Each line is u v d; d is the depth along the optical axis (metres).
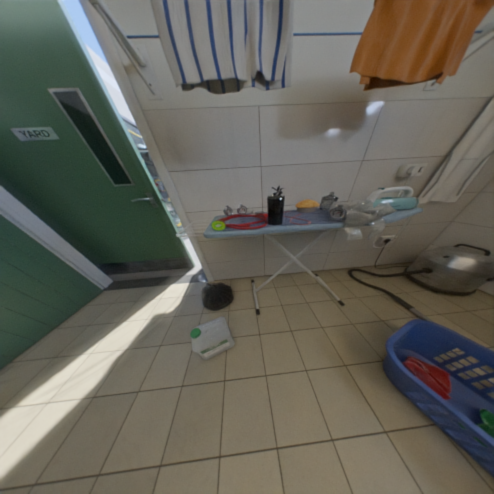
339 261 1.279
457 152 0.752
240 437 0.479
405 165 0.770
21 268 0.811
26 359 0.754
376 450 0.441
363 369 0.630
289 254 0.789
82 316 1.001
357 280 1.157
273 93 0.571
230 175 0.749
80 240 1.204
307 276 1.273
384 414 0.507
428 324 0.608
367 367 0.635
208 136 0.639
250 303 1.021
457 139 0.735
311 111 0.616
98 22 0.433
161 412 0.544
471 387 0.547
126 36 0.407
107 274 1.485
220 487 0.401
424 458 0.424
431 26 0.386
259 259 1.172
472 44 0.535
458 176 0.823
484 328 0.763
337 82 0.567
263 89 0.383
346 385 0.584
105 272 1.462
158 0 0.276
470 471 0.401
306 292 1.089
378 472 0.408
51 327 0.900
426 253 1.011
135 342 0.804
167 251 1.361
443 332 0.586
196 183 0.759
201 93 0.553
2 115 0.716
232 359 0.696
